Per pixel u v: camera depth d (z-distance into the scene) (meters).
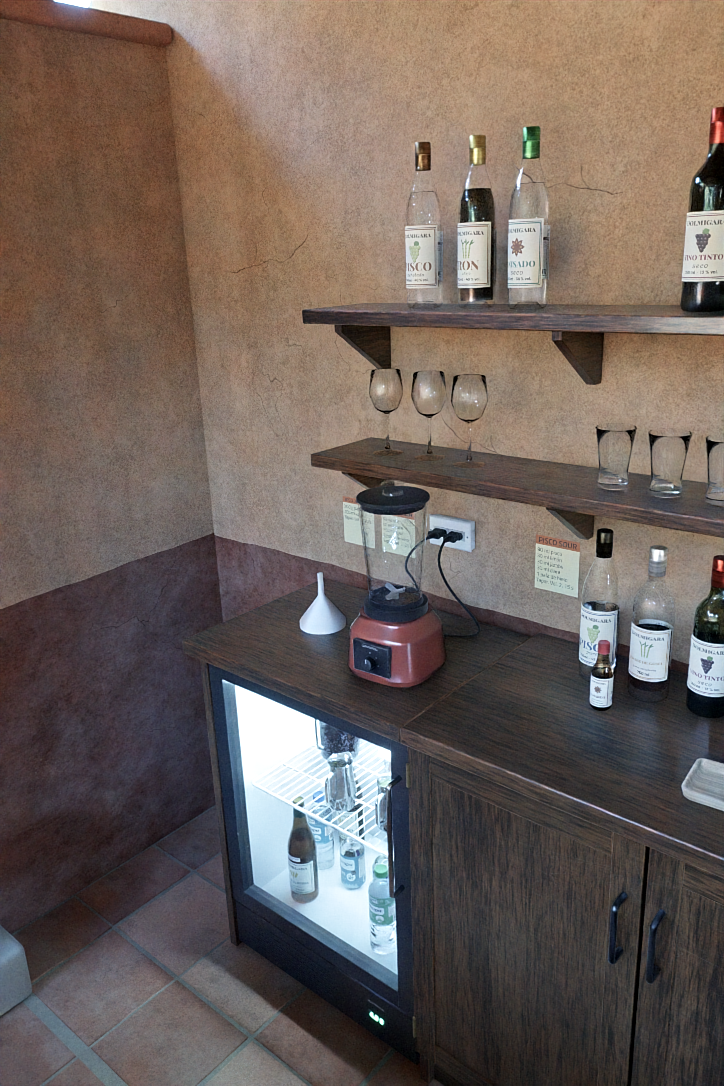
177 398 2.440
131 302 2.270
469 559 2.017
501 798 1.476
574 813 1.363
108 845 2.542
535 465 1.772
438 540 2.029
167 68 2.229
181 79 2.206
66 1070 1.942
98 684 2.410
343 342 2.089
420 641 1.694
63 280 2.114
